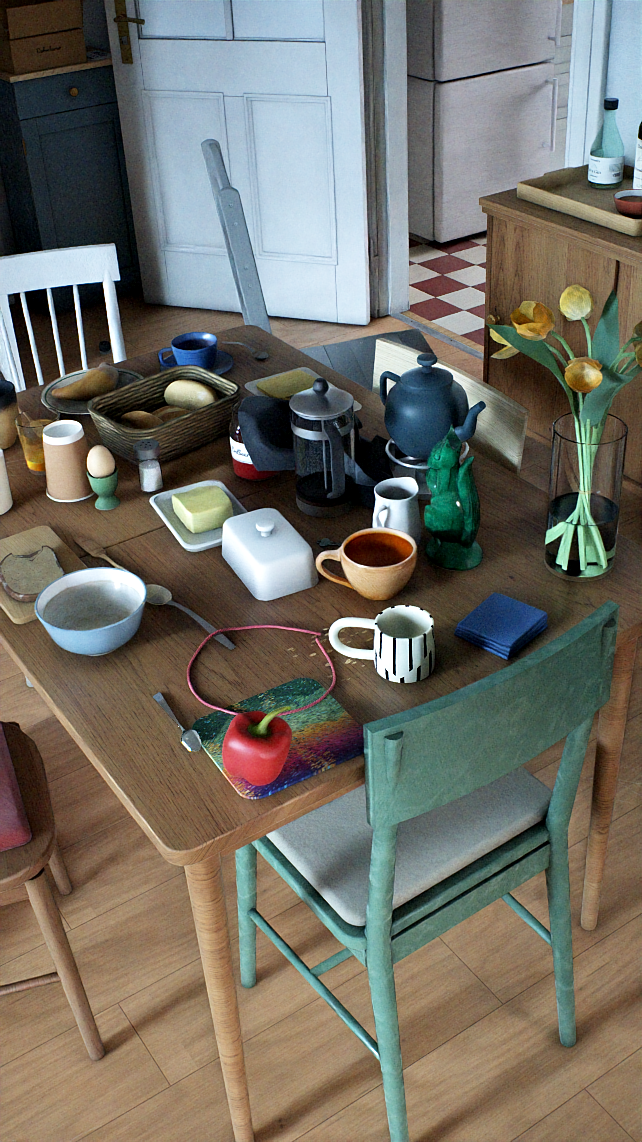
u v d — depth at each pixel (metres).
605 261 2.845
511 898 1.923
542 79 4.929
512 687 1.386
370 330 4.393
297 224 4.296
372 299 4.468
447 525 1.701
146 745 1.460
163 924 2.176
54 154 4.337
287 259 4.380
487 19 4.645
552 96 4.936
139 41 4.135
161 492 1.971
